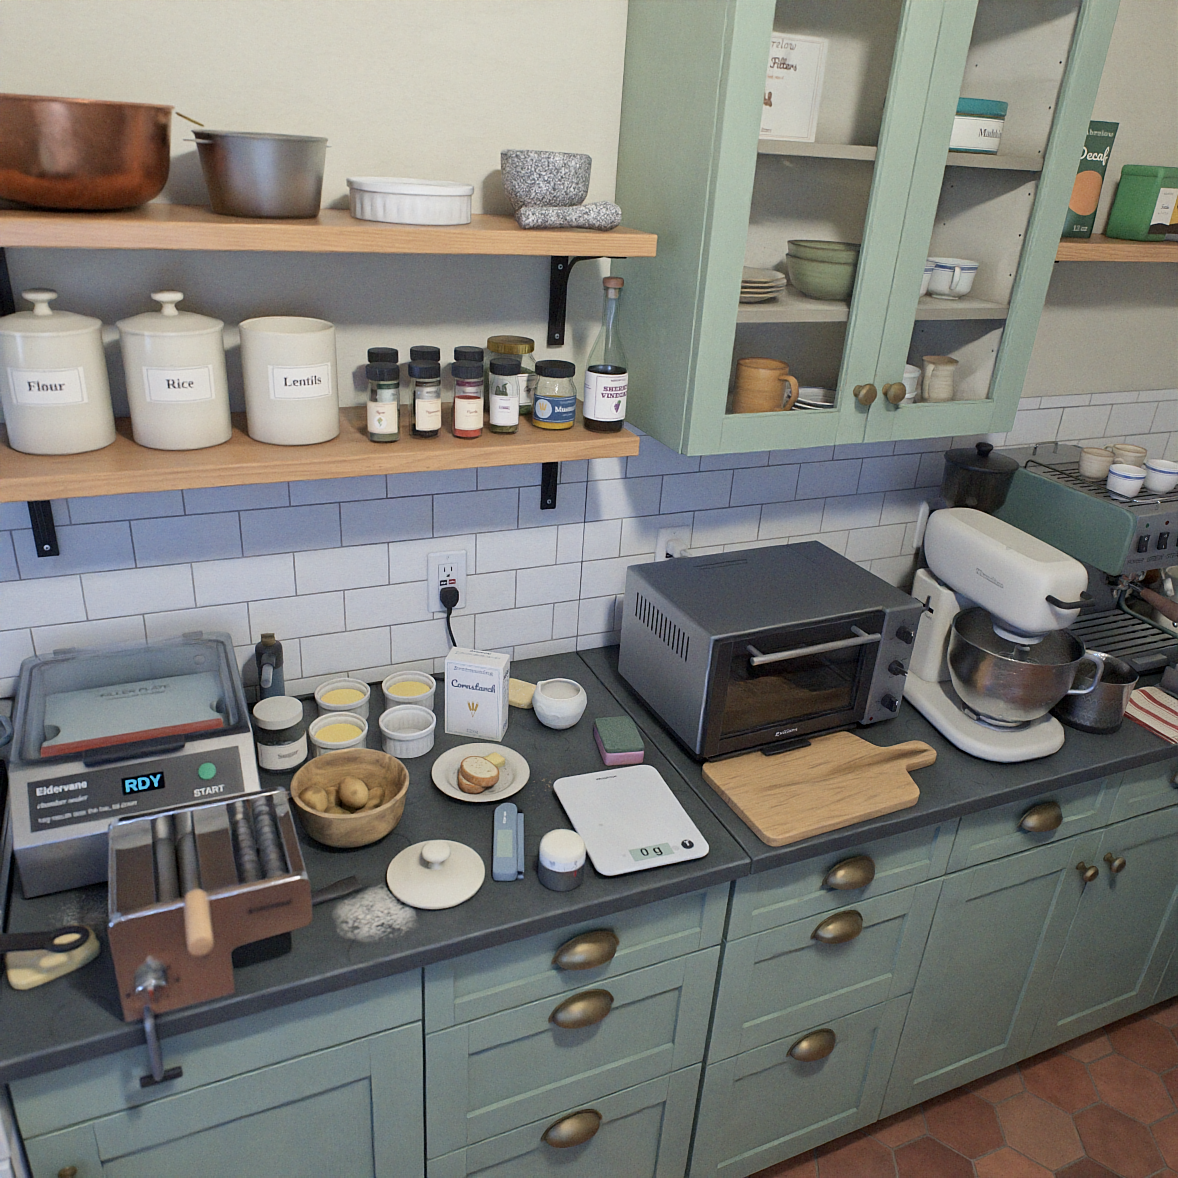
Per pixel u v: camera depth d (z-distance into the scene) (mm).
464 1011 1320
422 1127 1381
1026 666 1563
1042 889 1835
